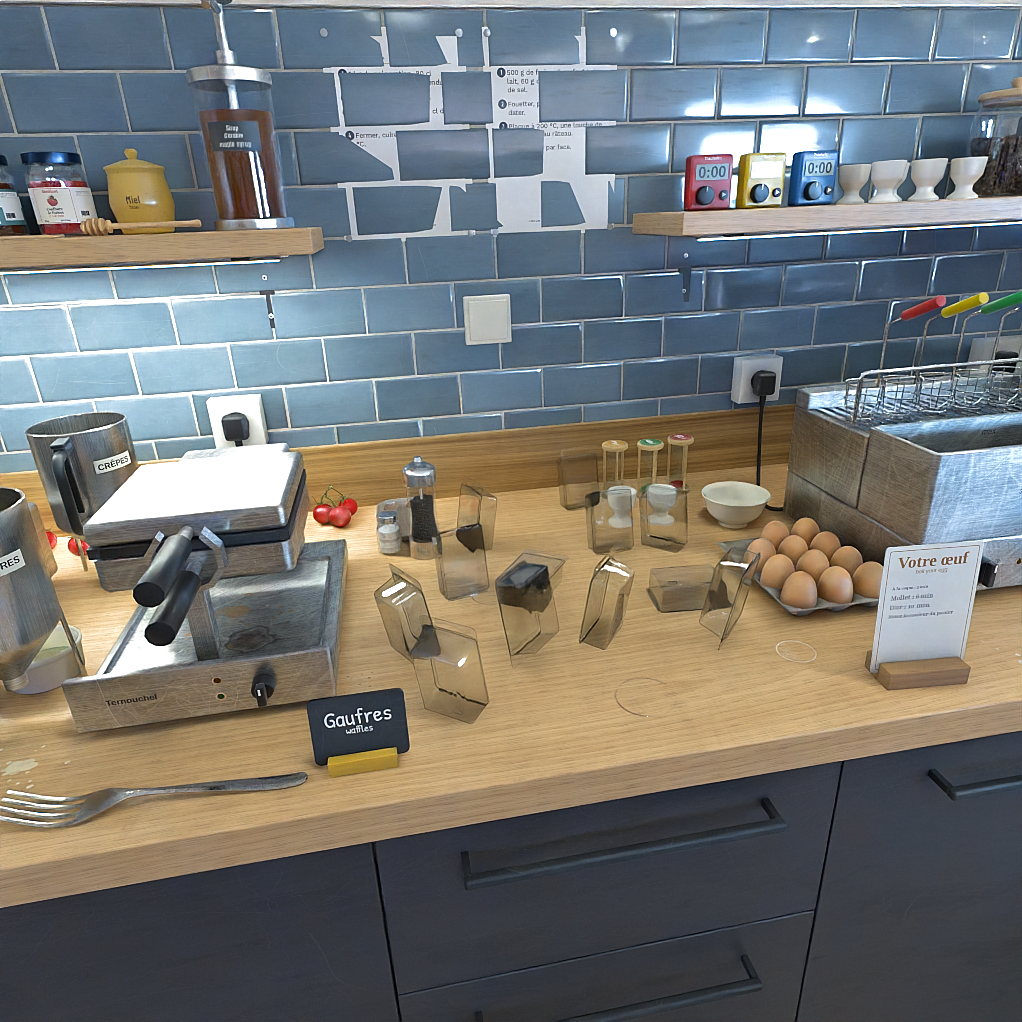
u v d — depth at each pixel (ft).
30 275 3.514
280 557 2.474
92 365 3.720
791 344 4.387
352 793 2.119
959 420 3.090
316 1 3.313
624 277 4.048
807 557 3.035
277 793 2.131
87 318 3.630
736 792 2.430
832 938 2.848
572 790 2.193
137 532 2.349
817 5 3.683
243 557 2.449
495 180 3.728
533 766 2.192
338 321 3.853
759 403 4.339
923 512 2.777
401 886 2.316
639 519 3.907
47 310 3.584
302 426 4.037
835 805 2.556
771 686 2.511
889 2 3.759
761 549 3.136
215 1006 2.370
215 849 2.030
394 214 3.701
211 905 2.201
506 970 2.568
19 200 3.238
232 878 2.175
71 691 2.295
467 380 4.105
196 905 2.190
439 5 3.386
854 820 2.597
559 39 3.534
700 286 4.144
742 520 3.664
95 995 2.255
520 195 3.777
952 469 2.707
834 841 2.622
